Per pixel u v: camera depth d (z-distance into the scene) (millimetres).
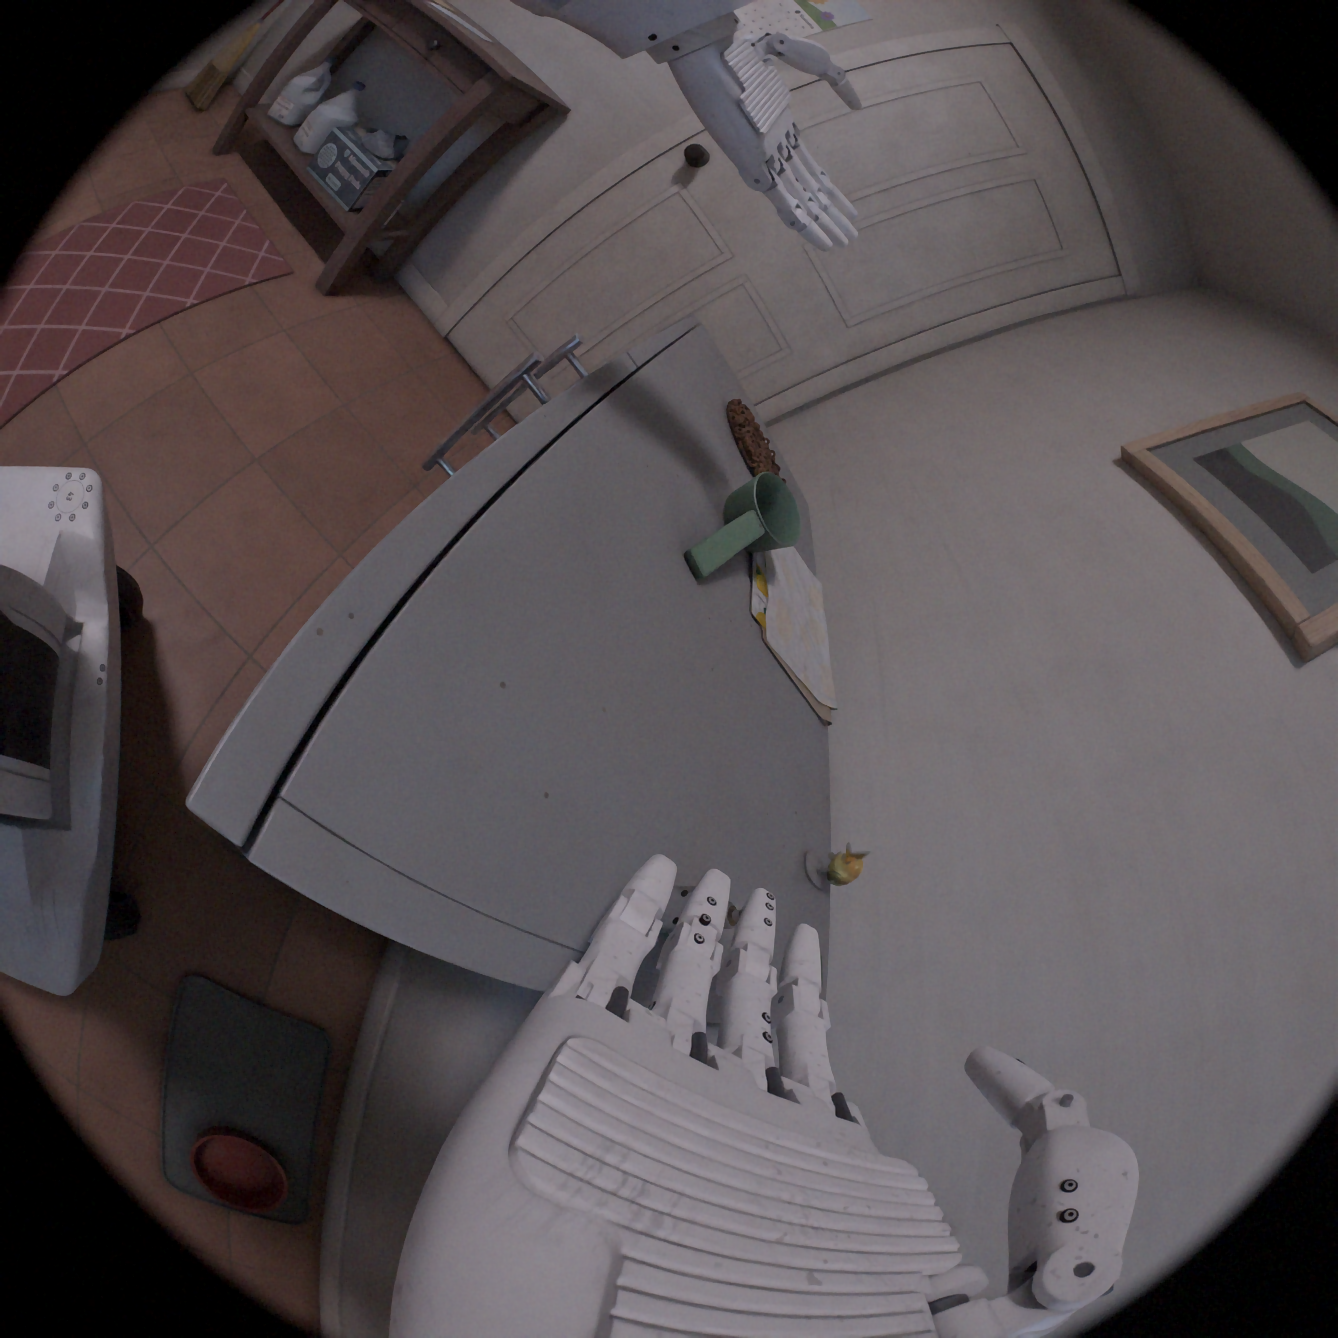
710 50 92
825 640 517
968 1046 213
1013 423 653
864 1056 250
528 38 413
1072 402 590
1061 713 339
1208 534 297
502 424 1346
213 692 505
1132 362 546
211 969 336
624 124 680
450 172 754
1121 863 228
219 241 416
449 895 107
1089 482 470
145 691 385
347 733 98
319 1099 357
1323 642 139
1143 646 312
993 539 523
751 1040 83
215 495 542
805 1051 87
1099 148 373
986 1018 221
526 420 200
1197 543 311
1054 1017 190
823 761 431
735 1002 98
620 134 705
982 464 633
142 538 397
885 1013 267
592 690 188
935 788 376
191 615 486
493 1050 402
